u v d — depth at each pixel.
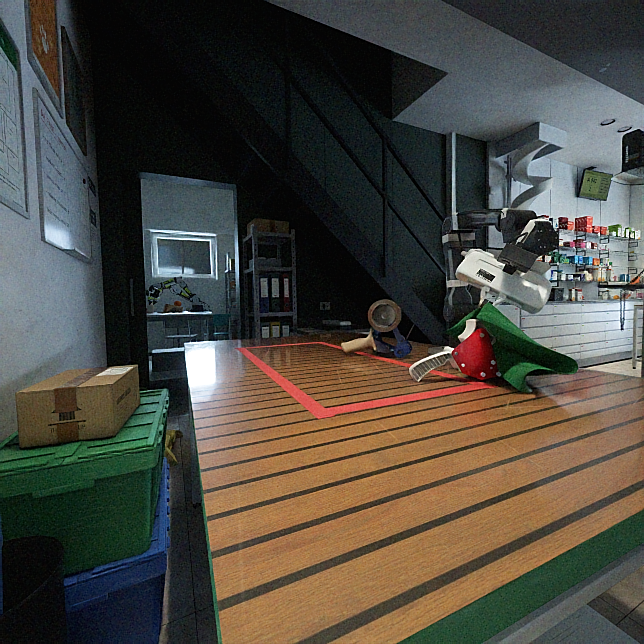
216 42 2.750
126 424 0.993
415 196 3.735
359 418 0.499
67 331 1.567
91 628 0.821
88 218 2.043
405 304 2.789
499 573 0.213
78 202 1.825
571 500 0.288
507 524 0.259
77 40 1.999
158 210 6.117
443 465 0.353
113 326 2.502
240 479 0.333
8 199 1.018
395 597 0.197
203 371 0.870
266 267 2.599
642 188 5.524
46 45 1.425
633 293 4.946
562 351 4.099
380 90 3.478
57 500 0.771
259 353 1.162
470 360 0.698
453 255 1.061
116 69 2.451
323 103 3.196
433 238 3.875
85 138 2.031
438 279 3.933
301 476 0.336
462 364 0.697
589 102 3.306
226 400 0.606
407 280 3.728
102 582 0.809
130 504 0.834
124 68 2.473
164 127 2.604
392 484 0.319
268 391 0.662
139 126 2.529
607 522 0.259
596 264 4.837
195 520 1.444
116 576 0.822
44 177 1.318
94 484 0.798
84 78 2.145
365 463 0.361
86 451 0.815
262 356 1.096
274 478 0.334
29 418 0.831
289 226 2.898
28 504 0.750
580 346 4.273
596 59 2.306
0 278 0.958
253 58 2.888
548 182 3.804
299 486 0.318
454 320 1.035
